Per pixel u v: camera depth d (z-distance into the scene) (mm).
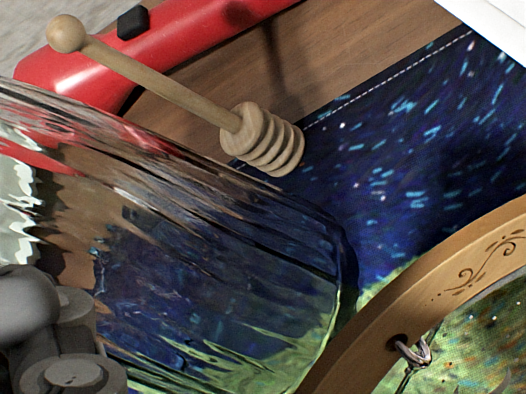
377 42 453
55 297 217
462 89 417
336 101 456
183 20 492
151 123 529
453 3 431
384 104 439
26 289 213
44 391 193
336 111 454
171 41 498
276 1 476
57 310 217
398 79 438
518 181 389
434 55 430
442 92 422
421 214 411
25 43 600
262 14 483
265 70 490
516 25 408
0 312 211
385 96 440
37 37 597
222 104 501
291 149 452
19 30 592
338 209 437
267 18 500
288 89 477
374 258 418
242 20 485
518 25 408
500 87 406
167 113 523
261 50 496
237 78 500
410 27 444
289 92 476
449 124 415
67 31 390
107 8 585
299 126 465
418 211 412
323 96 463
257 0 477
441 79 425
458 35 426
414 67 435
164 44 500
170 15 496
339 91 458
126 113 543
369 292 415
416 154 421
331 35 471
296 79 476
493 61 412
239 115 448
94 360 204
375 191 428
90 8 584
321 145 453
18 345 215
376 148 434
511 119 399
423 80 430
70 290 229
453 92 419
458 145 410
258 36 500
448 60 425
